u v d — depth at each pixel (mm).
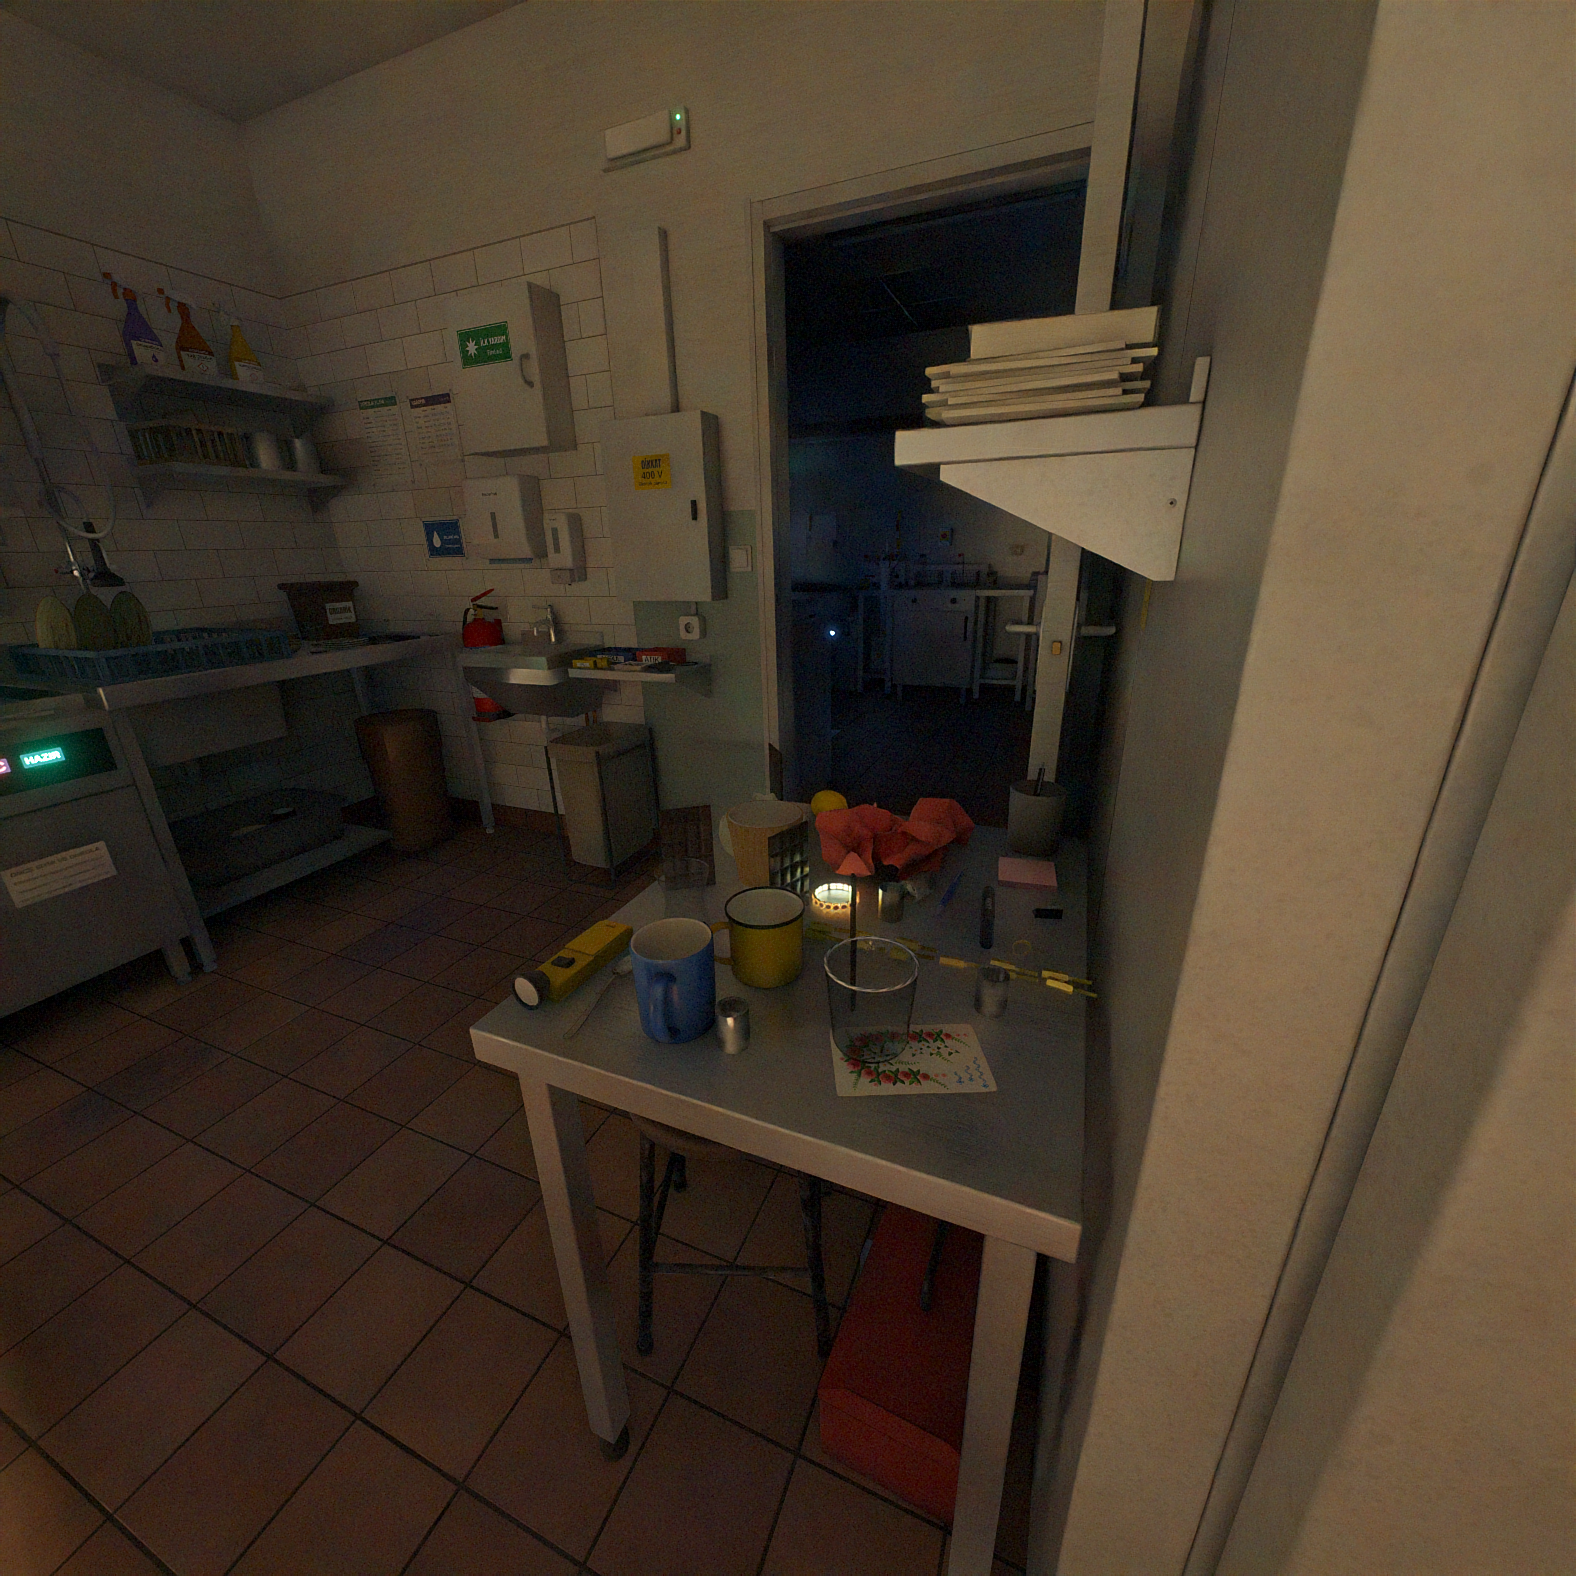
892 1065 614
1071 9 1531
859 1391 863
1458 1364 286
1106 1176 543
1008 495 592
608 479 2240
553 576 2468
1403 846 297
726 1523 875
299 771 2935
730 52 1813
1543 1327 268
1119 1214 456
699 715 2535
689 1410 991
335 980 2027
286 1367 1058
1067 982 707
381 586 2955
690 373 2133
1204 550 439
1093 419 540
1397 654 276
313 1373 1048
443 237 2310
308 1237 1260
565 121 2033
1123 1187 453
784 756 2505
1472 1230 266
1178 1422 451
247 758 2741
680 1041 645
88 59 2107
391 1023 1834
